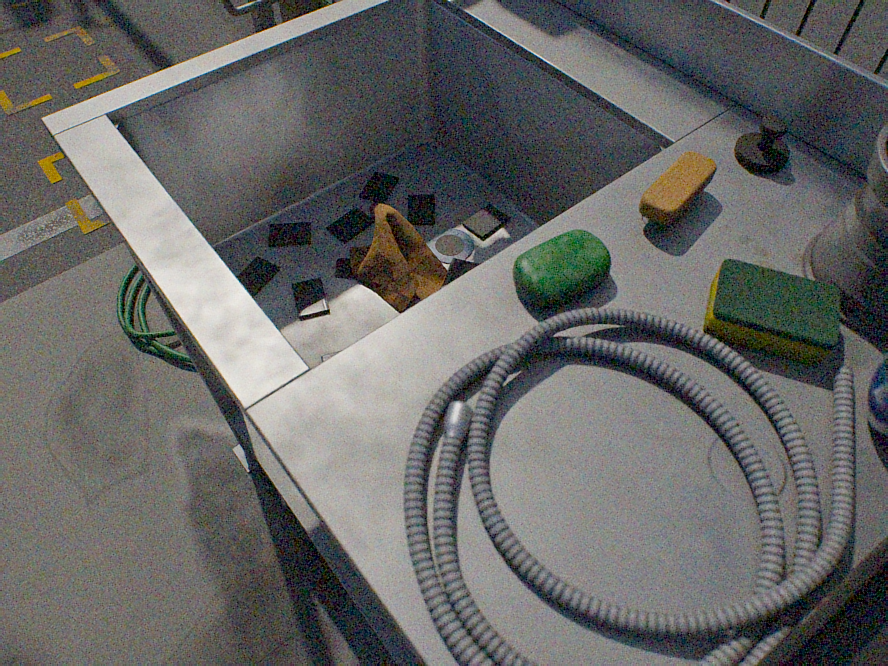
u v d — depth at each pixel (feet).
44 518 4.332
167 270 1.901
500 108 2.910
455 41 2.915
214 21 8.061
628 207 2.052
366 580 1.386
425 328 1.775
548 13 2.749
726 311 1.676
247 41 2.626
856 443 1.569
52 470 4.536
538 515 1.467
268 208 3.137
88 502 4.399
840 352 1.726
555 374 1.688
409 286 2.809
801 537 1.397
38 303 5.418
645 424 1.602
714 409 1.573
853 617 1.322
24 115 6.951
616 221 2.016
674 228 1.998
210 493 4.438
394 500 1.489
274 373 1.691
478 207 3.226
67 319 5.318
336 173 3.277
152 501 4.404
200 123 2.611
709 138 2.255
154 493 4.438
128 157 2.202
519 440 1.577
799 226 2.003
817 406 1.630
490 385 1.592
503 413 1.621
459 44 2.903
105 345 5.164
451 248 3.053
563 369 1.697
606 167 2.568
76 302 5.423
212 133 2.676
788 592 1.276
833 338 1.625
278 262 3.014
